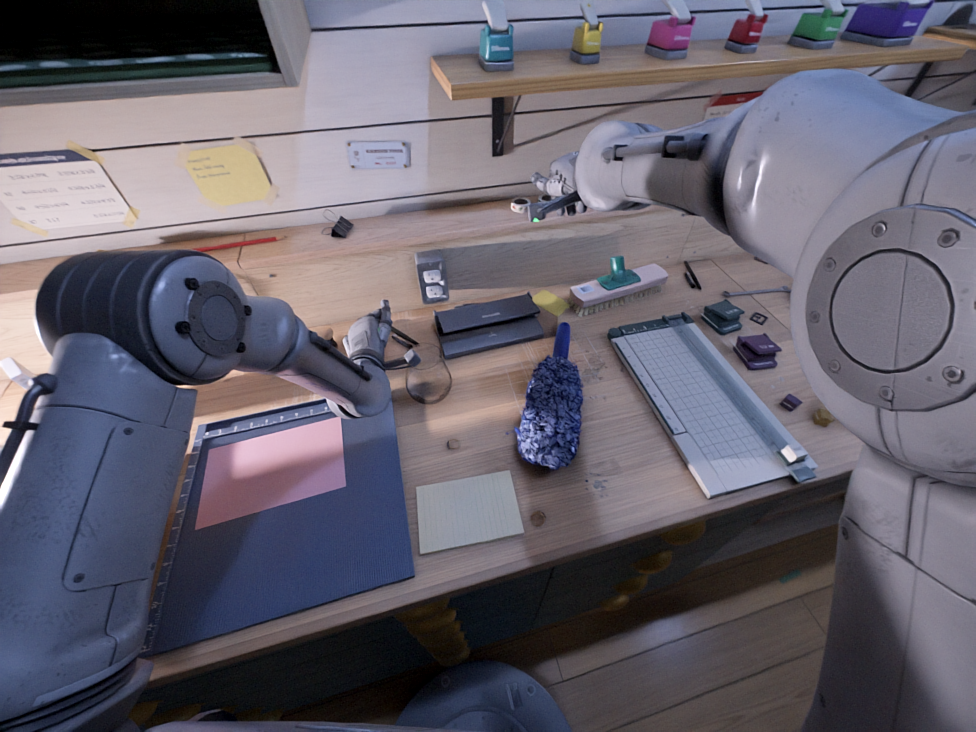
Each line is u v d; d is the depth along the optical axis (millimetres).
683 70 634
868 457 130
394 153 775
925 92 997
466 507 608
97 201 704
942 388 93
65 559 201
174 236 779
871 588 132
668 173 243
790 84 164
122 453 226
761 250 178
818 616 1287
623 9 706
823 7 797
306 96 676
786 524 1388
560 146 852
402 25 655
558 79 597
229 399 759
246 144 701
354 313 899
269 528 587
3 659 179
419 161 799
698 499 627
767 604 1310
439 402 754
